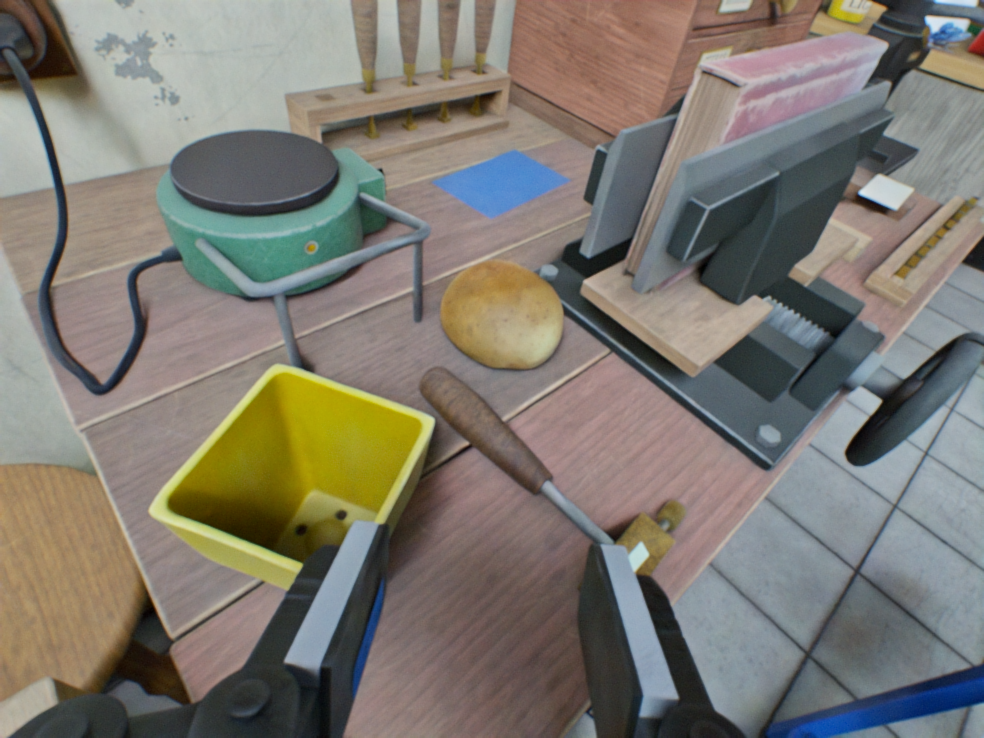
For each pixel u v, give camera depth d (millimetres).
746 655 1076
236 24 499
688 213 275
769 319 413
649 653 79
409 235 350
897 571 1253
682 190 265
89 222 448
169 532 278
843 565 1246
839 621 1150
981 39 1110
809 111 340
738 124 286
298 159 400
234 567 228
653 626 89
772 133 308
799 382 388
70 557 455
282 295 306
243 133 417
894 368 1784
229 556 210
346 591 84
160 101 496
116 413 325
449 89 605
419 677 247
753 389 389
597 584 97
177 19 466
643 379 403
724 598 1153
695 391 384
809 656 1091
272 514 274
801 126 332
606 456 348
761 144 304
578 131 689
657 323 348
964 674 627
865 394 1674
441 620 265
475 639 261
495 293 345
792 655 1088
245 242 356
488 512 309
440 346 399
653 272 308
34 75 417
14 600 429
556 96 686
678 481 342
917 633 1154
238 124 556
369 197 412
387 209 393
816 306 426
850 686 1060
